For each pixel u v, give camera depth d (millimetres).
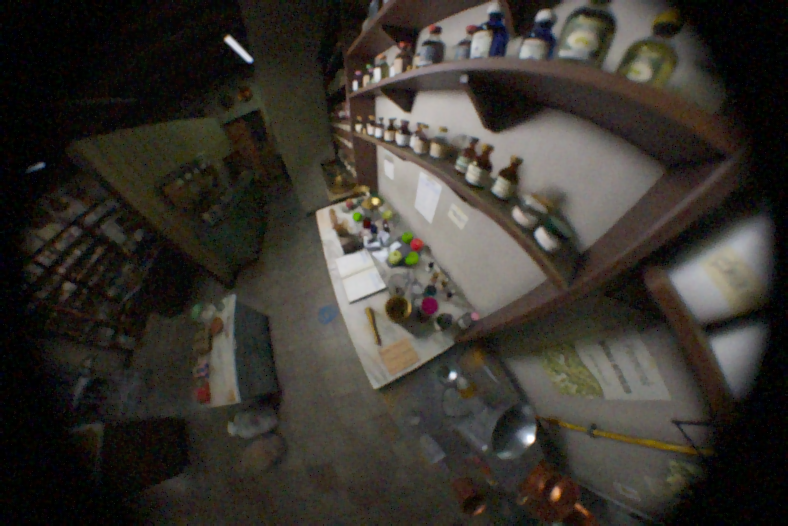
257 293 1515
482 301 607
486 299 579
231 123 1694
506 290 464
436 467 289
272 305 1450
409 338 611
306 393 967
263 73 566
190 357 778
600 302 164
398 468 602
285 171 3430
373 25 166
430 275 802
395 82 289
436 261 870
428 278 791
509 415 262
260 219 2064
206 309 683
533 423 189
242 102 1456
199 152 878
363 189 1111
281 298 1515
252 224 1764
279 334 1268
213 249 1202
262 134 4767
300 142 1434
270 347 1162
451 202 576
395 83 302
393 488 468
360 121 756
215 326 669
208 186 1042
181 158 602
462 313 679
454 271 739
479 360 588
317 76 876
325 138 1564
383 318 661
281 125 1134
